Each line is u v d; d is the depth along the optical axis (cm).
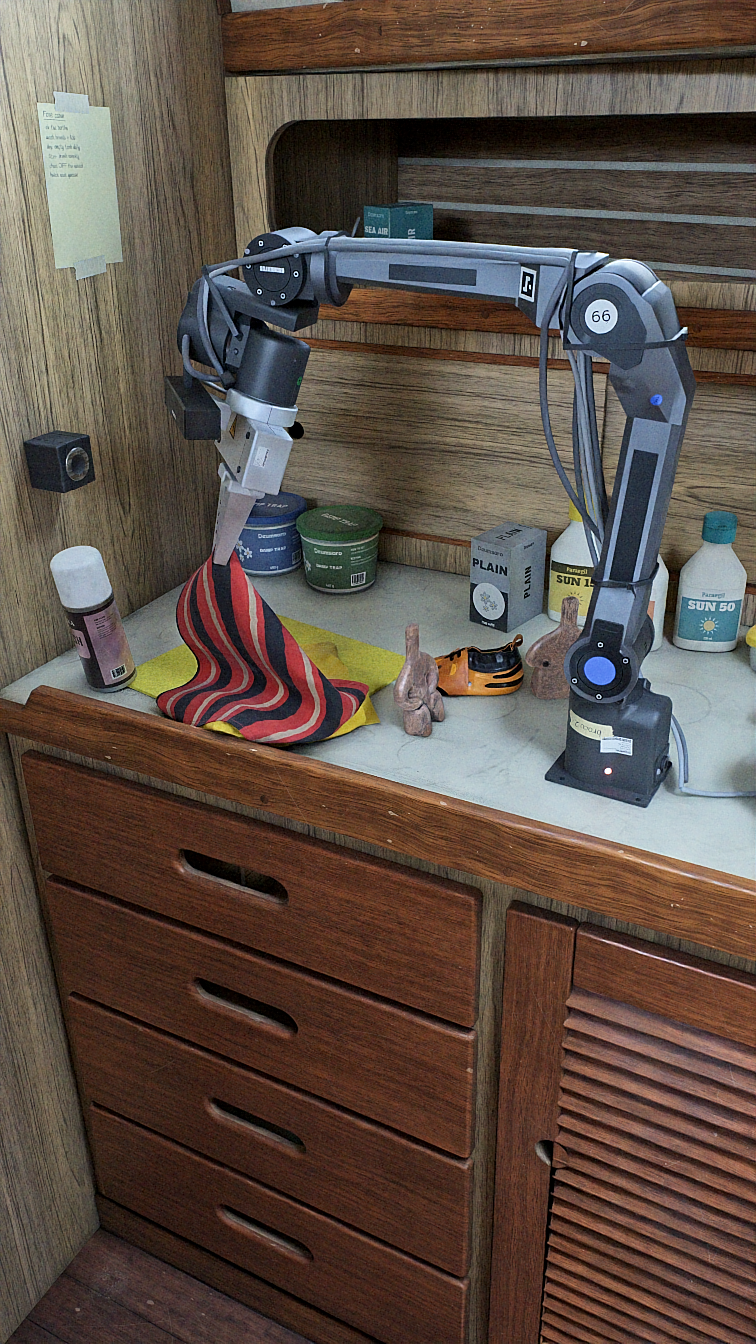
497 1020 101.3
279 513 139.6
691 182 139.1
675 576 128.2
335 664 115.0
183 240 128.7
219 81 128.8
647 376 79.8
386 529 144.5
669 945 88.4
